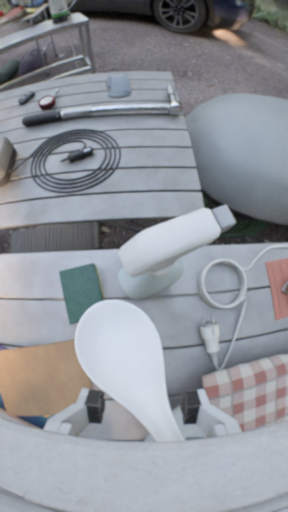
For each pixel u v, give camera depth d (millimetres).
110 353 142
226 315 390
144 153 508
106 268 413
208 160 712
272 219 741
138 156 505
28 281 405
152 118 543
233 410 270
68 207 469
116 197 475
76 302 365
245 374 291
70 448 65
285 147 603
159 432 100
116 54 1737
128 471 55
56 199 474
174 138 523
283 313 385
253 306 393
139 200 473
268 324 383
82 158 504
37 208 469
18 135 534
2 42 969
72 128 534
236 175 669
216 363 353
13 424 72
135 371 136
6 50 971
